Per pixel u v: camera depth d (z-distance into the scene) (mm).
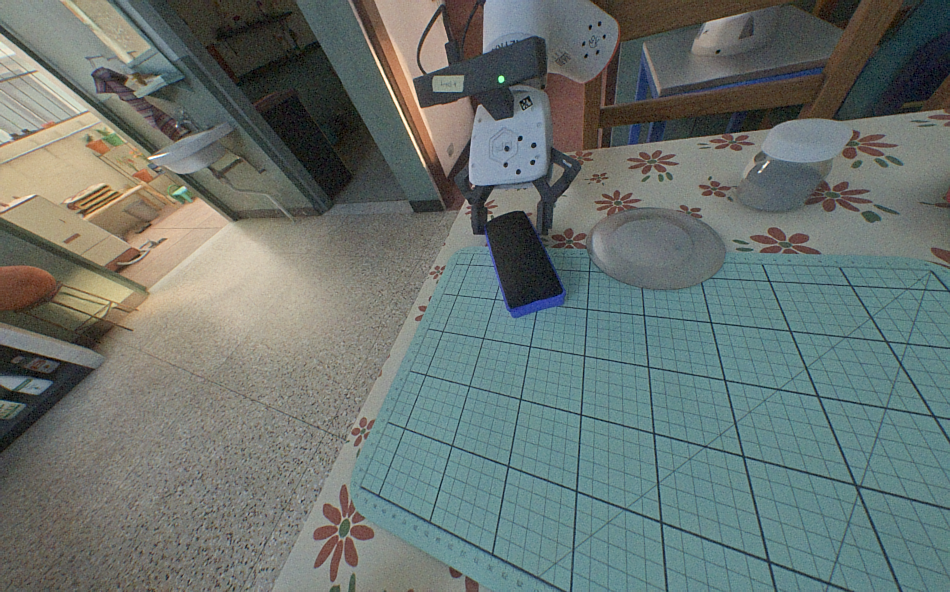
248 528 913
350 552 201
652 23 433
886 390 175
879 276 217
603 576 159
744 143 361
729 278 250
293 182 2087
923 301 199
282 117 2038
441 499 204
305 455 1019
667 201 334
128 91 1678
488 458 212
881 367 183
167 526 993
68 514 1142
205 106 1711
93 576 954
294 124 2122
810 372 191
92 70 1751
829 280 225
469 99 2189
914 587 130
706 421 190
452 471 214
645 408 205
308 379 1242
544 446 207
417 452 230
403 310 1350
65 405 1626
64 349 1671
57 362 1805
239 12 2694
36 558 1057
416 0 1503
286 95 2051
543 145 292
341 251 1863
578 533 173
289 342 1433
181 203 3799
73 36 1578
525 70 214
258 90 2882
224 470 1072
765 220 280
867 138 310
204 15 2460
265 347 1460
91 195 3154
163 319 1949
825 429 172
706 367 211
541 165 294
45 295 1666
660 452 187
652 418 200
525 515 185
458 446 224
